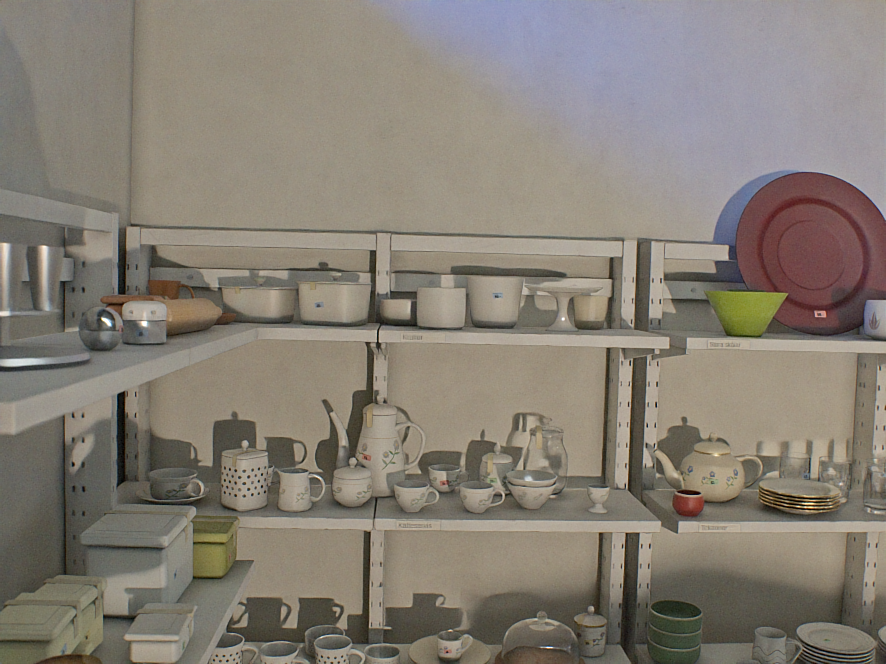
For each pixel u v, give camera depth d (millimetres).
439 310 1799
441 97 2105
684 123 2136
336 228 2110
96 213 1584
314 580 2152
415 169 2111
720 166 2146
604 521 1790
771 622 2214
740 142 2145
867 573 2116
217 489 1968
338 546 2151
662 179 2140
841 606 2221
